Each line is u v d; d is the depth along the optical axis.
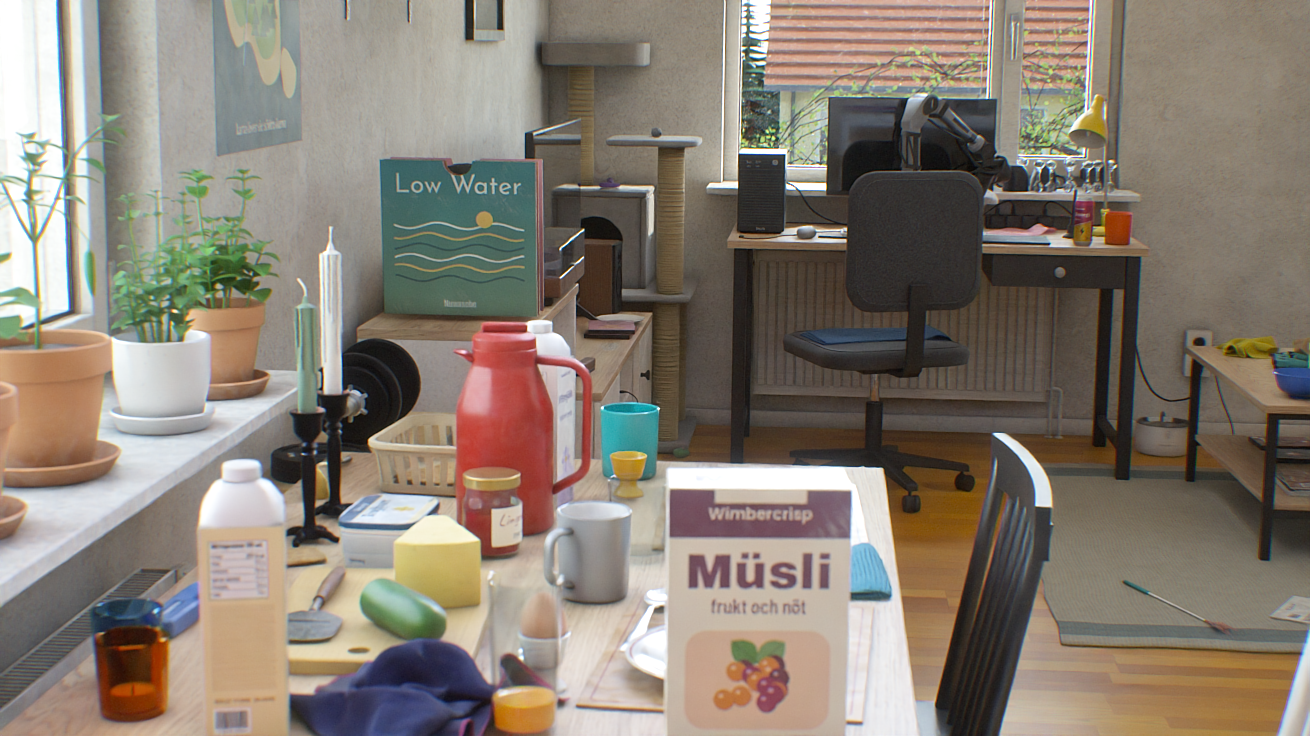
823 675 1.597
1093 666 4.200
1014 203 6.572
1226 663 4.231
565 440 2.489
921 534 5.308
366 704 1.669
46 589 2.390
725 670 1.594
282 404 2.629
